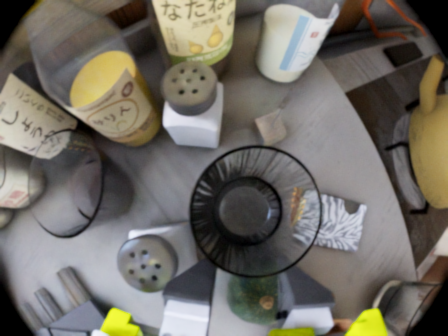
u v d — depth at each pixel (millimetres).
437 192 196
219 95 179
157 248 130
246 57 260
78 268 214
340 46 476
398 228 224
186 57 190
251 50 262
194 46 174
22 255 212
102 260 217
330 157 239
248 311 167
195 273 129
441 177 180
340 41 458
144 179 234
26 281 205
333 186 233
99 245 220
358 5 335
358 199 231
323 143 242
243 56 260
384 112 299
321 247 222
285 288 123
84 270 214
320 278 216
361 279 214
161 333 87
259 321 166
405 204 273
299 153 239
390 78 312
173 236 160
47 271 211
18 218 222
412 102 277
